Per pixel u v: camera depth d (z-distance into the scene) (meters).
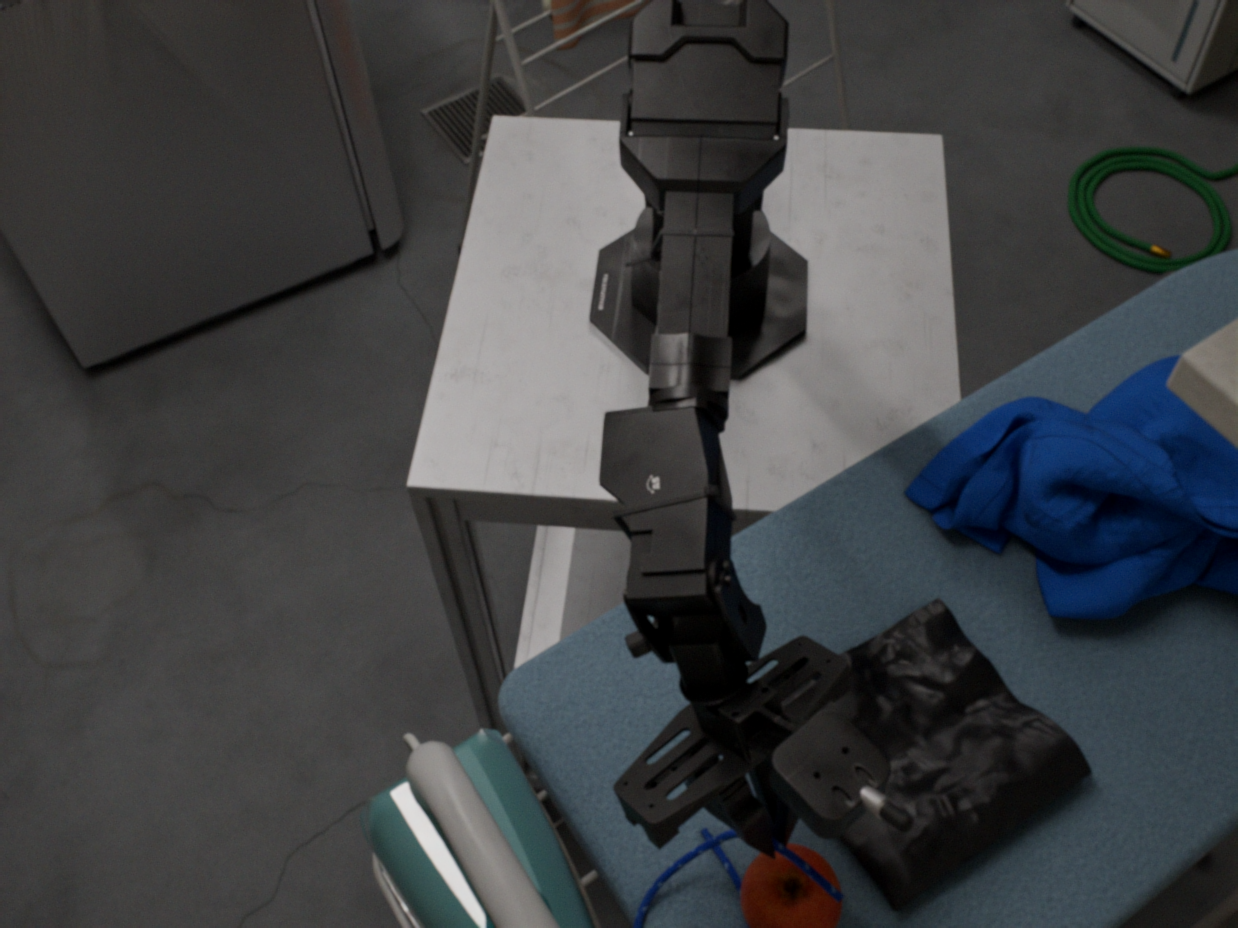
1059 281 2.268
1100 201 2.383
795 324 1.122
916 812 0.807
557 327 1.141
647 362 1.102
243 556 1.984
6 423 2.154
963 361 2.168
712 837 0.818
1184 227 2.338
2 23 1.650
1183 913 1.622
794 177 1.245
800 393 1.088
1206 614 0.906
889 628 0.900
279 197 2.107
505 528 1.999
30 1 1.648
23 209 1.878
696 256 0.701
